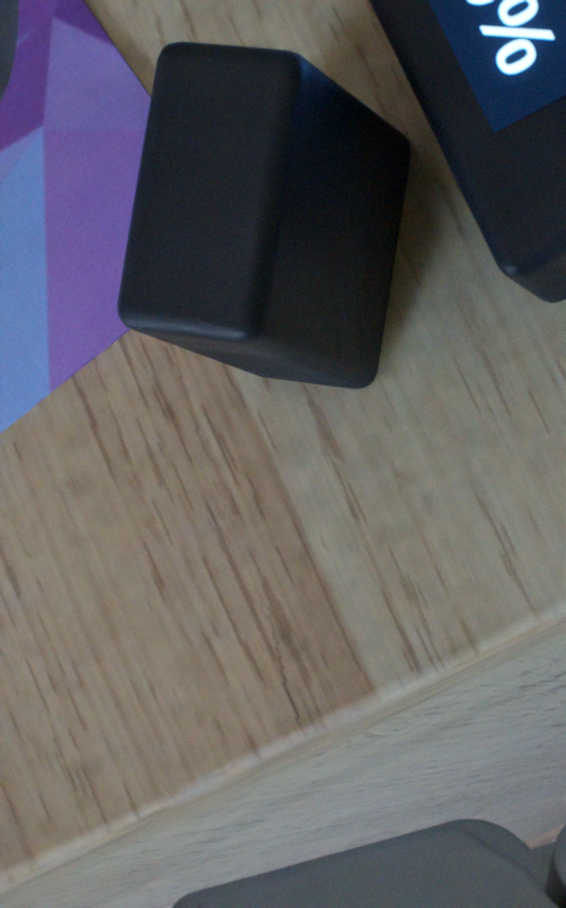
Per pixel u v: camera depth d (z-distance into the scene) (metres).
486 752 0.665
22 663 0.389
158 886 0.630
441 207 0.375
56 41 0.396
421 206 0.376
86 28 0.395
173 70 0.329
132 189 0.390
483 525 0.368
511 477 0.368
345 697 0.373
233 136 0.325
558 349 0.367
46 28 0.397
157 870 0.590
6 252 0.396
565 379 0.366
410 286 0.375
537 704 0.601
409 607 0.371
